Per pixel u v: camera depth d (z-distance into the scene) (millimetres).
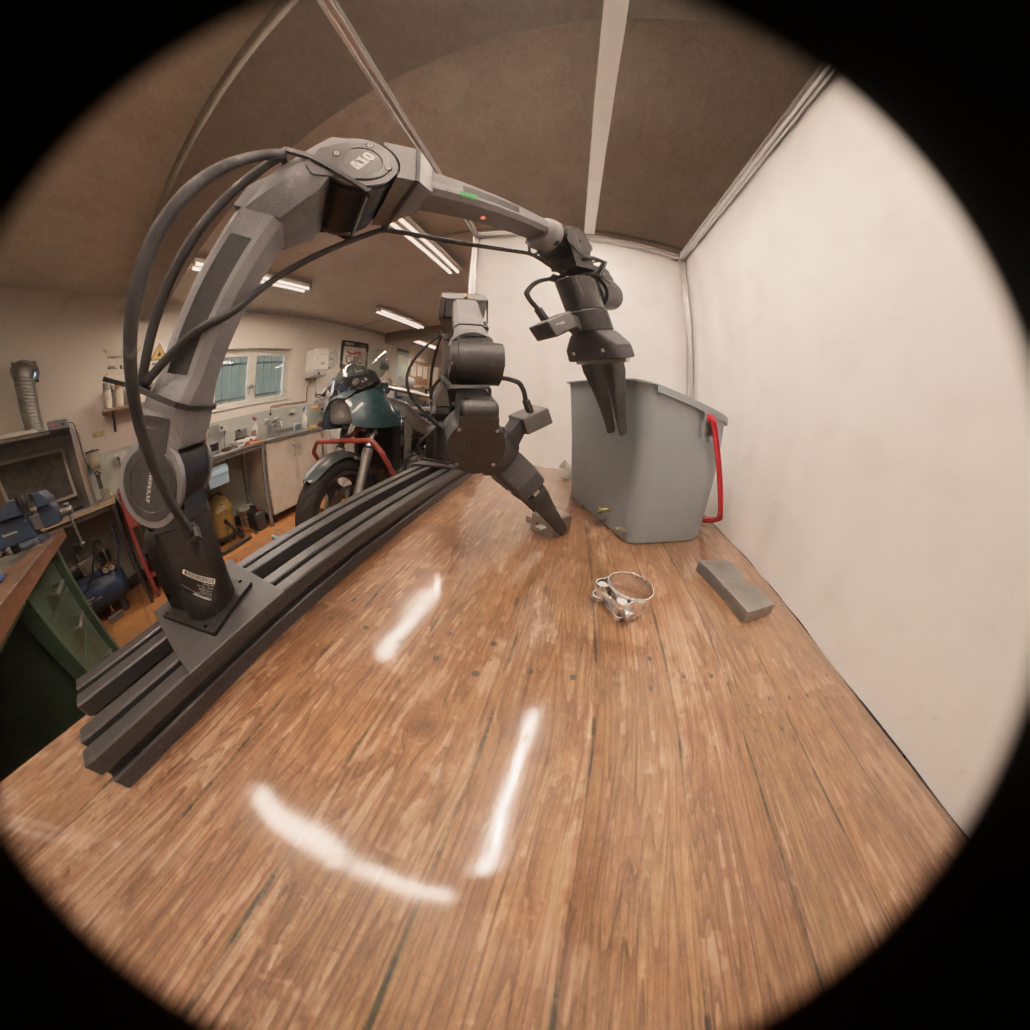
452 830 84
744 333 311
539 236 194
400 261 1526
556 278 259
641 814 80
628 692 181
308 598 248
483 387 276
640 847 59
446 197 119
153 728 54
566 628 261
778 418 276
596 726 156
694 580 333
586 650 232
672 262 479
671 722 143
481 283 726
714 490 577
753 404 352
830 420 146
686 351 624
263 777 81
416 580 323
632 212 629
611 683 193
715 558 395
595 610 285
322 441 1284
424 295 2446
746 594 258
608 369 299
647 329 649
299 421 2970
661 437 357
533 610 286
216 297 72
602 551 411
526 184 601
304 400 2936
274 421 2548
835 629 124
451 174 539
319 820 70
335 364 3209
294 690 158
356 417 1166
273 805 67
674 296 548
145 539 103
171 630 112
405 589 306
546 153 371
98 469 577
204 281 60
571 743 145
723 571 318
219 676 125
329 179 59
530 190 647
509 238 610
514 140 319
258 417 2292
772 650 174
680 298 544
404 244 1246
